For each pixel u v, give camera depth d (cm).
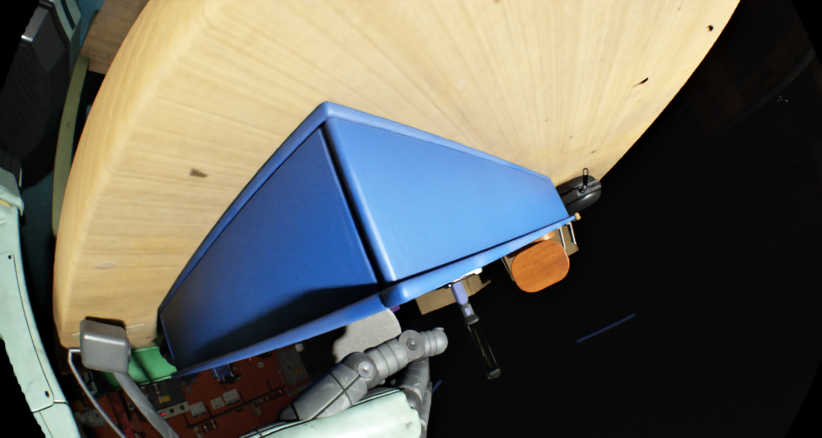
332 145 5.8
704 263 310.8
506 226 10.8
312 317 6.3
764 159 133.7
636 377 304.8
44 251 102.8
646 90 13.5
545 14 5.8
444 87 7.4
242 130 5.7
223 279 8.6
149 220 6.7
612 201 430.5
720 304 283.2
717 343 243.9
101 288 8.5
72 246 5.8
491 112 9.7
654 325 406.3
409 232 6.2
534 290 42.1
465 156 10.8
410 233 6.2
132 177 5.0
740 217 190.0
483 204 10.0
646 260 577.6
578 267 635.4
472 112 9.2
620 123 18.2
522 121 11.5
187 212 7.4
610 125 17.6
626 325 476.0
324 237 6.0
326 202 6.0
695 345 276.7
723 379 183.8
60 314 9.3
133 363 23.6
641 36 7.9
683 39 8.8
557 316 645.4
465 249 7.6
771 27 69.4
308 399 16.5
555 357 518.3
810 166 76.9
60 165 33.3
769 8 60.4
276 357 481.6
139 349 25.2
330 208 5.9
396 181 6.6
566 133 15.4
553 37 6.8
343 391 17.4
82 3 36.2
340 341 36.6
